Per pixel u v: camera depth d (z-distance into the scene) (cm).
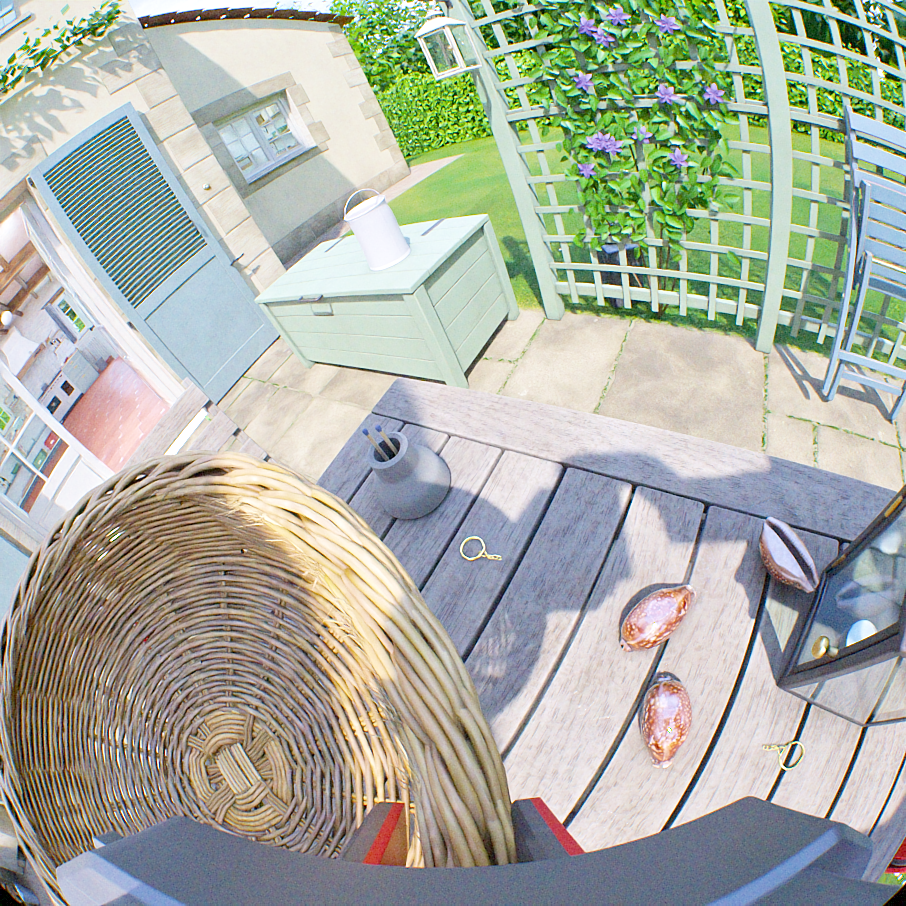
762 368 119.4
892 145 33.4
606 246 151.0
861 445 84.3
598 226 124.7
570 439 43.0
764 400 112.0
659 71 67.8
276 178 388.0
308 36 320.6
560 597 32.7
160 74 130.7
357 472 51.3
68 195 121.5
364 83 424.0
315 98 379.1
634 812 18.3
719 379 124.5
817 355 111.2
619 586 31.3
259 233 246.4
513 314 184.0
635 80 74.3
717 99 64.2
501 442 46.2
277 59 309.6
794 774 14.0
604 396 139.8
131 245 173.6
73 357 601.0
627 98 80.1
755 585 26.0
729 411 115.3
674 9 47.4
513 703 28.0
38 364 557.0
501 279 169.7
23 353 498.2
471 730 7.3
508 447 45.5
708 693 22.4
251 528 15.7
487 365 172.6
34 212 115.6
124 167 144.4
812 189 67.2
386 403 58.3
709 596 27.4
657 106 77.8
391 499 41.9
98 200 140.2
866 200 48.7
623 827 17.7
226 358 250.2
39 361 557.9
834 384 91.5
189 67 232.6
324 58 357.1
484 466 45.0
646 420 126.4
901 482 69.3
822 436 93.8
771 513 28.9
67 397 606.4
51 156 98.2
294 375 232.0
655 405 128.7
